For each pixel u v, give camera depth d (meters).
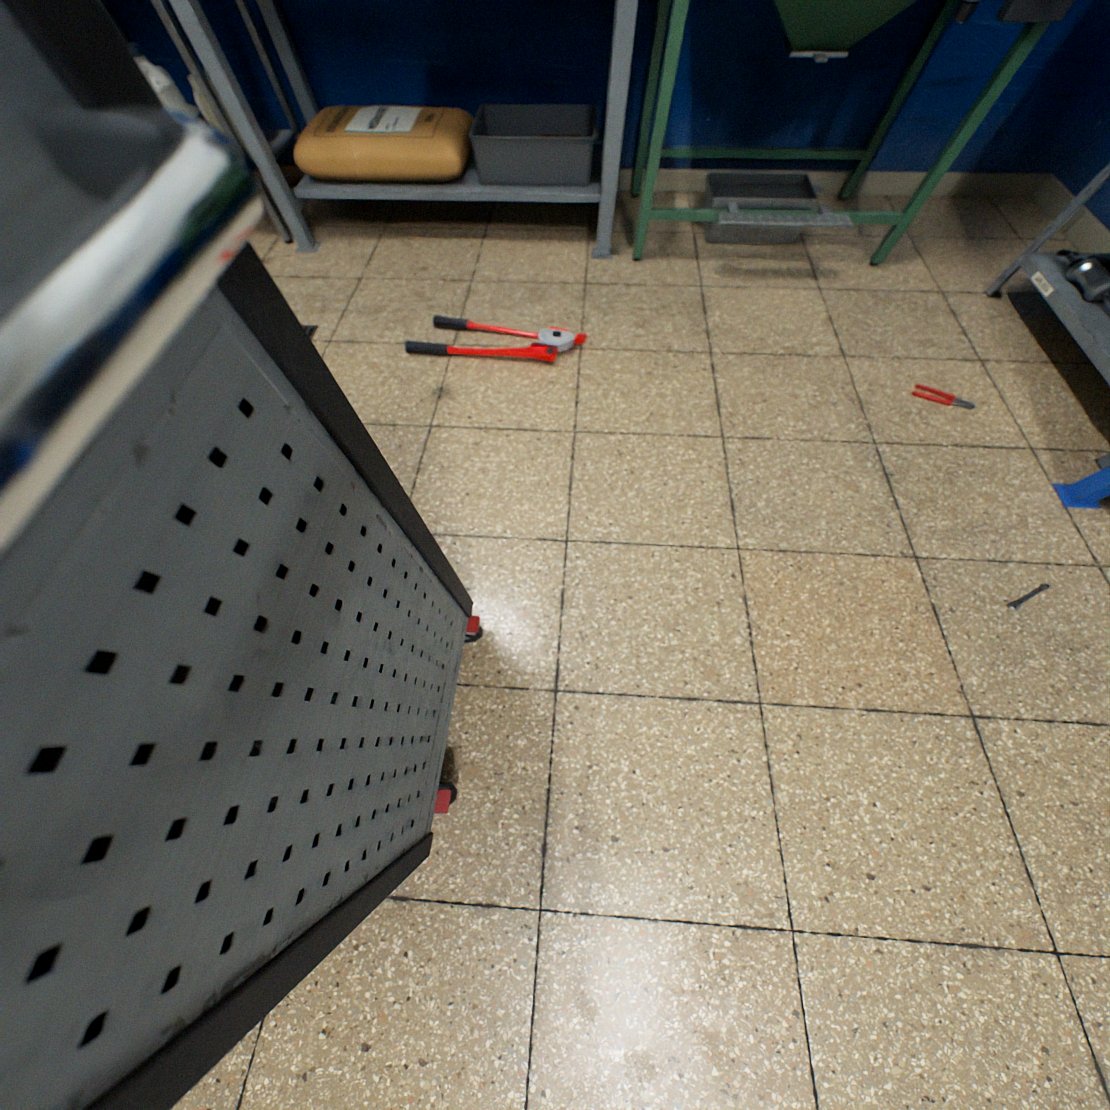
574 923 0.705
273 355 0.239
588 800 0.786
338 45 1.506
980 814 0.768
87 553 0.156
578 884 0.729
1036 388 1.263
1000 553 1.011
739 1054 0.632
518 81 1.562
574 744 0.831
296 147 1.454
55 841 0.152
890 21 1.382
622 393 1.276
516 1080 0.623
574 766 0.813
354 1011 0.659
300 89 1.555
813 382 1.287
